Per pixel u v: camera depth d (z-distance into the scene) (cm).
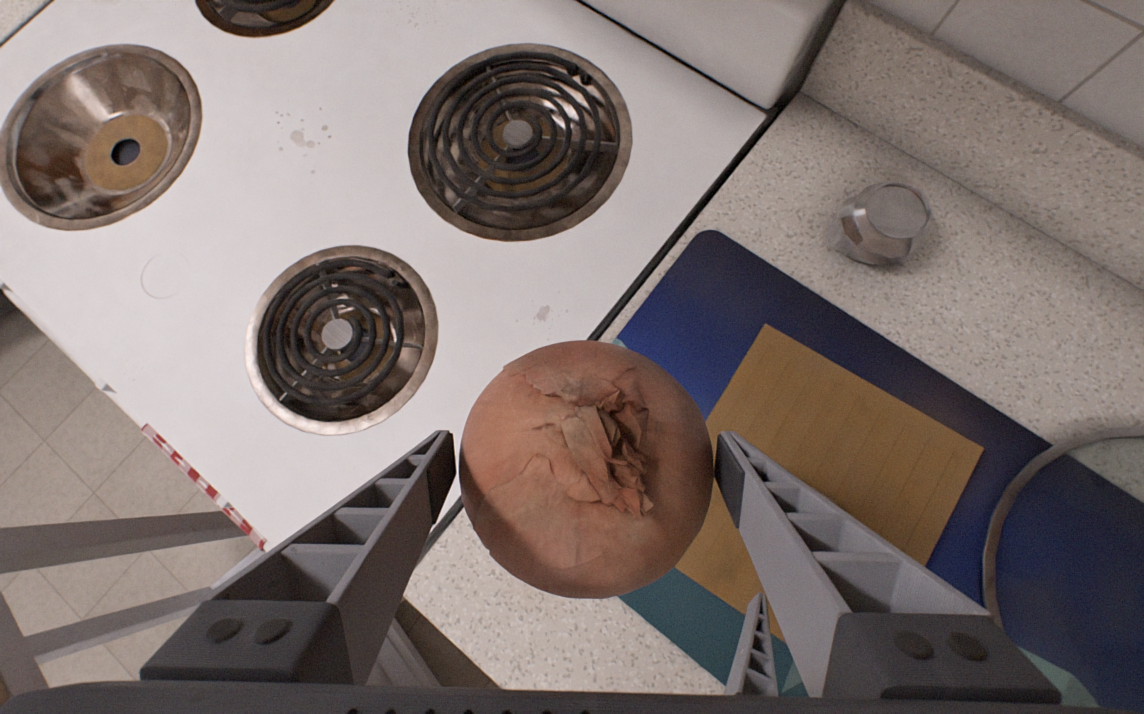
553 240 50.5
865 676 7.0
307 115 55.4
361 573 8.9
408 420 47.3
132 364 50.1
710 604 42.1
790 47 44.6
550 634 42.6
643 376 13.7
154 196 54.1
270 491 46.6
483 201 54.5
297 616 7.8
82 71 59.3
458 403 47.4
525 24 56.4
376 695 5.8
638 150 52.1
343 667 8.2
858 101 49.0
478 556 44.3
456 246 50.9
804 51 47.0
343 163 53.8
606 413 12.3
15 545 58.9
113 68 59.6
